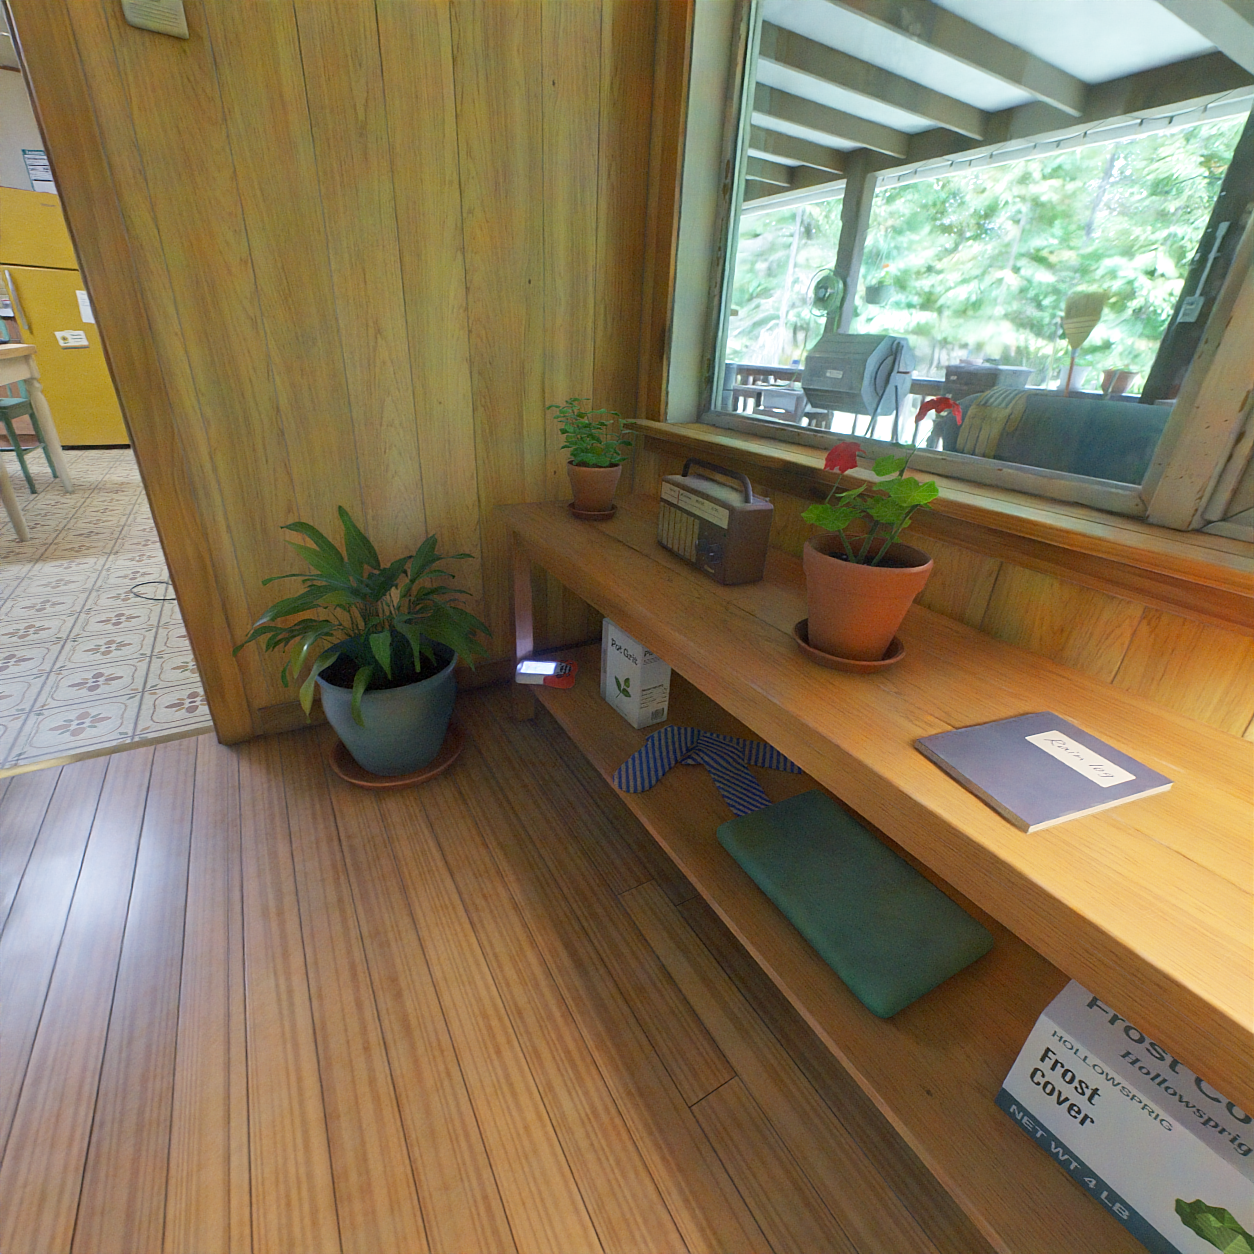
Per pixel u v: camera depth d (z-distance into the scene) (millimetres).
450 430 1436
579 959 993
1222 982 391
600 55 1292
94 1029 856
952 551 960
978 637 867
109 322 1060
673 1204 715
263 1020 879
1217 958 407
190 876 1100
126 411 1118
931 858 573
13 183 4229
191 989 915
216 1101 785
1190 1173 533
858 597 700
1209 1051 409
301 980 936
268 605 1384
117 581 2302
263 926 1016
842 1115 808
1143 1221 575
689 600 936
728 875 962
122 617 2029
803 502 1207
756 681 717
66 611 2048
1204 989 386
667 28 1294
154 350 1104
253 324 1173
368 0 1077
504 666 1758
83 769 1343
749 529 961
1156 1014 433
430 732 1327
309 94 1086
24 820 1200
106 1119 761
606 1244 680
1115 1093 572
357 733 1256
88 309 4177
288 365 1226
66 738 1437
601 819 1288
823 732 627
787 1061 866
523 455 1550
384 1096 800
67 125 949
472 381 1417
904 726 645
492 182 1281
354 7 1072
